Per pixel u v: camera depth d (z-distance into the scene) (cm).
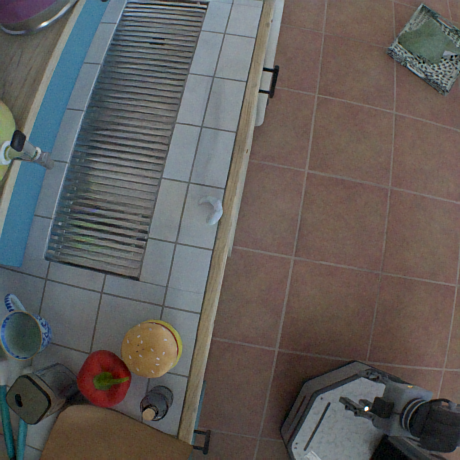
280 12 88.9
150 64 67.2
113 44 68.1
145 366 48.8
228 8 69.4
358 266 149.8
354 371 122.5
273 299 147.6
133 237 61.5
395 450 102.0
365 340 144.4
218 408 139.7
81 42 63.9
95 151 63.9
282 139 159.6
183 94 65.7
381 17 172.8
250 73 66.4
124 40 68.4
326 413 114.9
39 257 60.4
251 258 150.5
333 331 145.2
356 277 149.0
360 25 171.5
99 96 68.9
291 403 133.4
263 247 151.3
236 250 151.1
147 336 49.6
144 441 54.6
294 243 151.6
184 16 72.3
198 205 62.0
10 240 55.3
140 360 48.8
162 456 54.1
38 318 54.0
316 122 161.1
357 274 149.3
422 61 167.3
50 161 47.4
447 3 176.9
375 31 170.9
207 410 139.6
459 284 148.2
